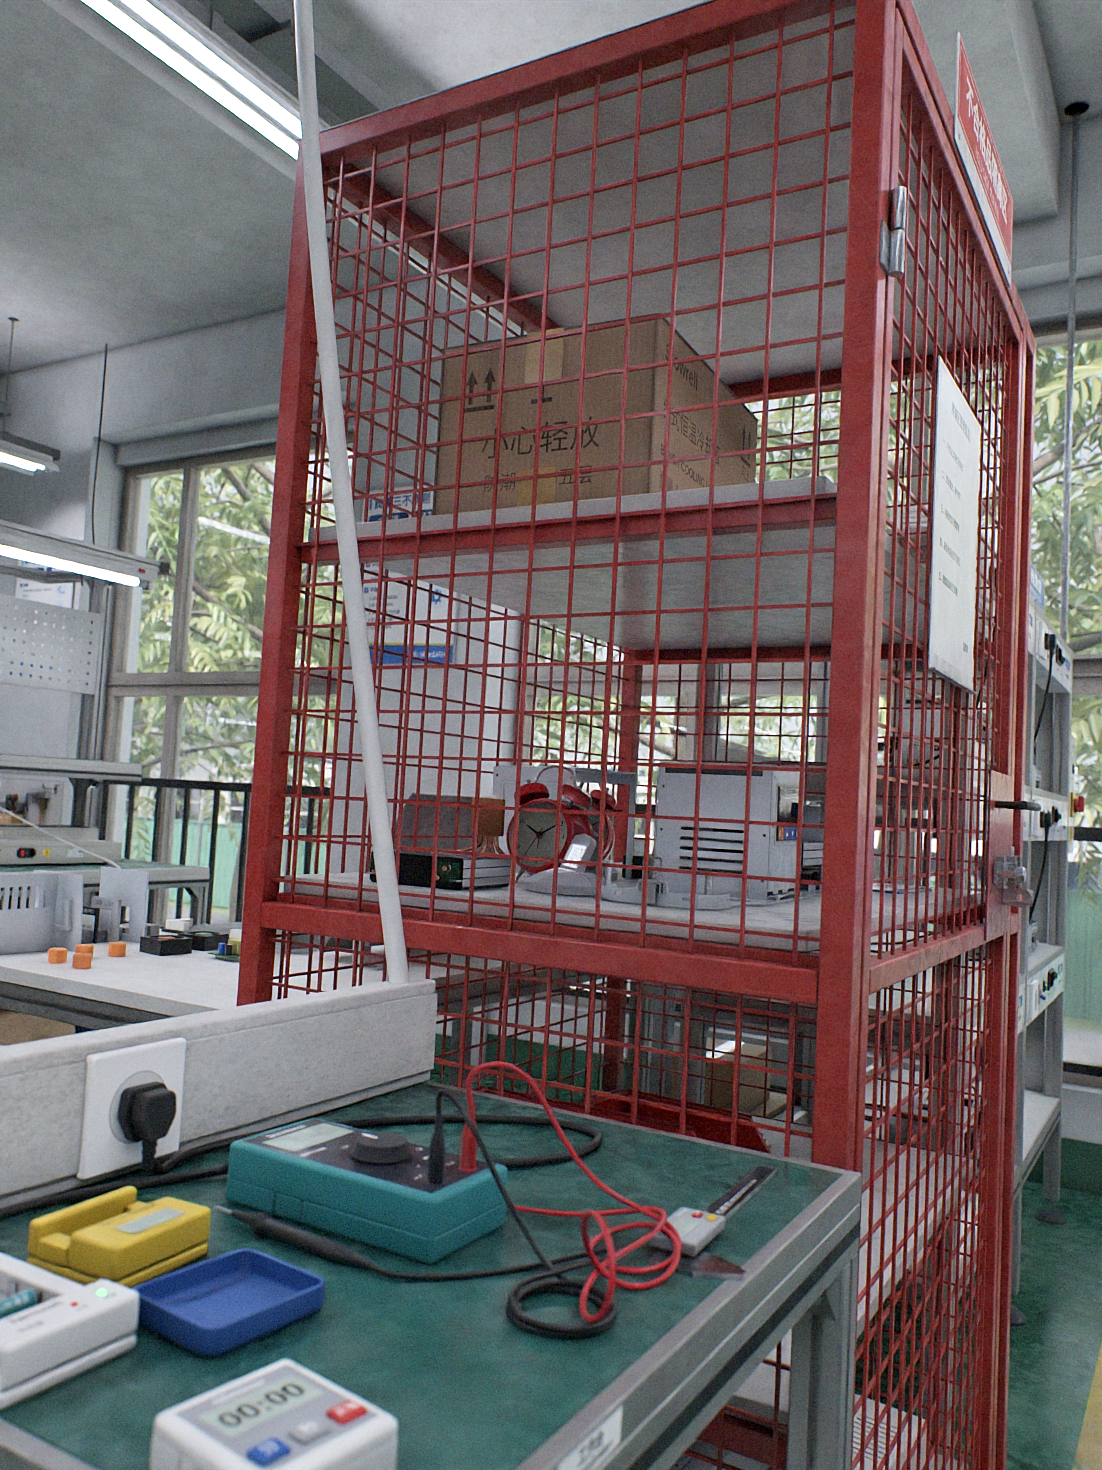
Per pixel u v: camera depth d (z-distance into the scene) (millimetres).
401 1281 660
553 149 1212
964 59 1309
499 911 1190
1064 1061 3415
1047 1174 3156
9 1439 482
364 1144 747
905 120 1290
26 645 3938
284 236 4561
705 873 1058
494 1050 4505
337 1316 611
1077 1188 3422
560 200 1206
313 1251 687
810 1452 882
